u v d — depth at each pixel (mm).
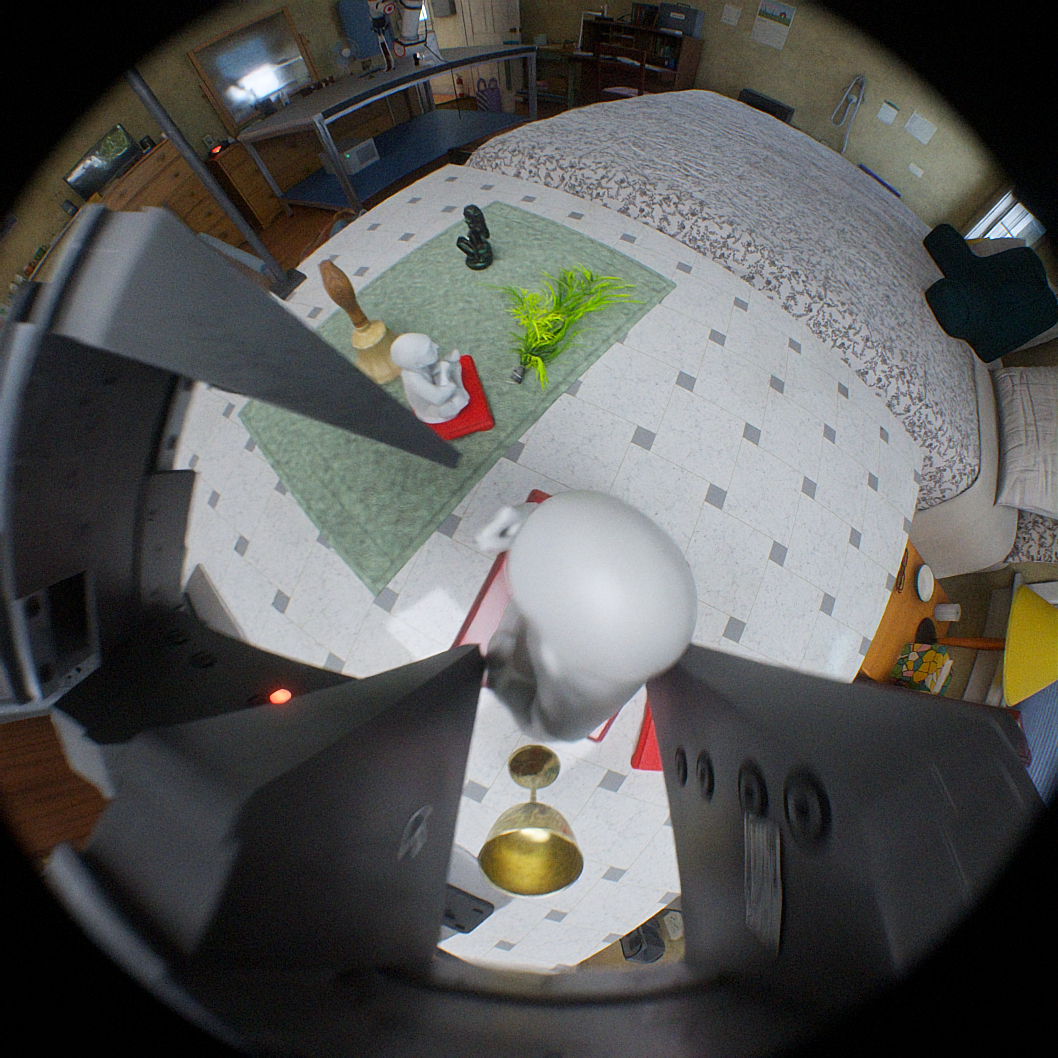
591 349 368
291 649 326
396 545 337
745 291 386
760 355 363
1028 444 234
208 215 1296
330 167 1469
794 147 624
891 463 325
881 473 324
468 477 346
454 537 340
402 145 1549
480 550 336
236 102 817
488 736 301
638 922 236
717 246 518
